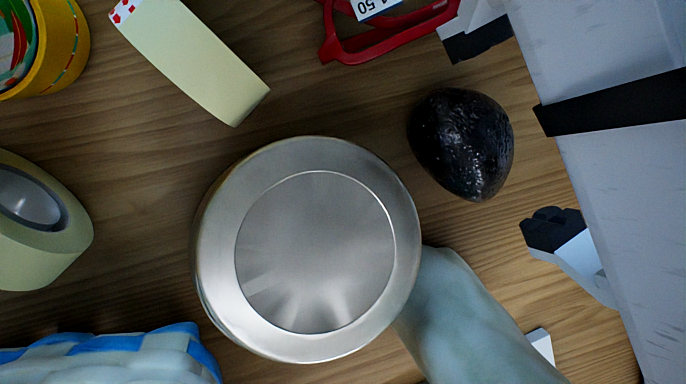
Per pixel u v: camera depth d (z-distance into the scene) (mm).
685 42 81
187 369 170
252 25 182
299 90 194
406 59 201
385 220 163
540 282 256
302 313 156
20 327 197
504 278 249
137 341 181
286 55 189
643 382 303
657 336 123
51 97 173
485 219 235
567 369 282
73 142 180
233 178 147
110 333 207
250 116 193
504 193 233
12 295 192
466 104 171
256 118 193
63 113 176
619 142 102
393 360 249
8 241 135
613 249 121
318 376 240
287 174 151
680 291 108
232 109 146
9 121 172
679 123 88
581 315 271
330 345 160
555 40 103
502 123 177
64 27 141
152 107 183
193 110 187
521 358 152
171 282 206
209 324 217
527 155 229
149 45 128
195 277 157
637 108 85
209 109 140
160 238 199
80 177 184
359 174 159
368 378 248
